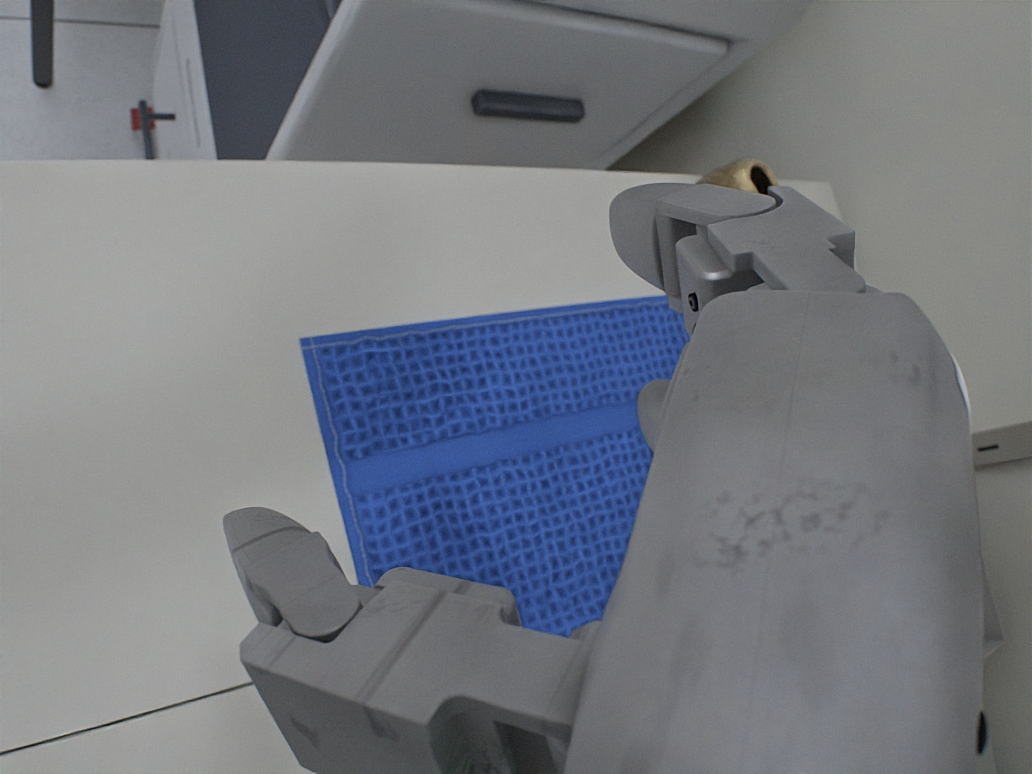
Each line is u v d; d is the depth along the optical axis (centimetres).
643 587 7.8
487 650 9.9
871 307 9.5
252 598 12.5
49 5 91.2
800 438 7.9
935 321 56.6
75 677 27.3
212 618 30.4
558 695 9.0
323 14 48.9
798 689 6.4
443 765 9.6
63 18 110.9
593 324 44.2
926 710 6.2
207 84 77.2
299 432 34.2
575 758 7.1
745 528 7.5
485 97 54.6
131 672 28.4
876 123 58.5
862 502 7.2
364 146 59.2
